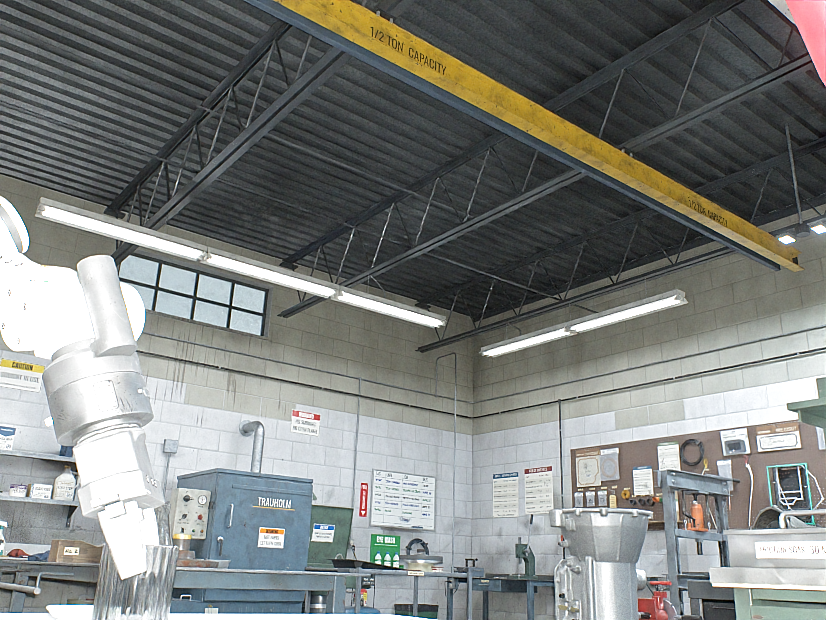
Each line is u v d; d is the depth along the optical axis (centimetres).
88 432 68.9
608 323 713.1
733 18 454.9
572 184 652.2
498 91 419.5
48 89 553.7
